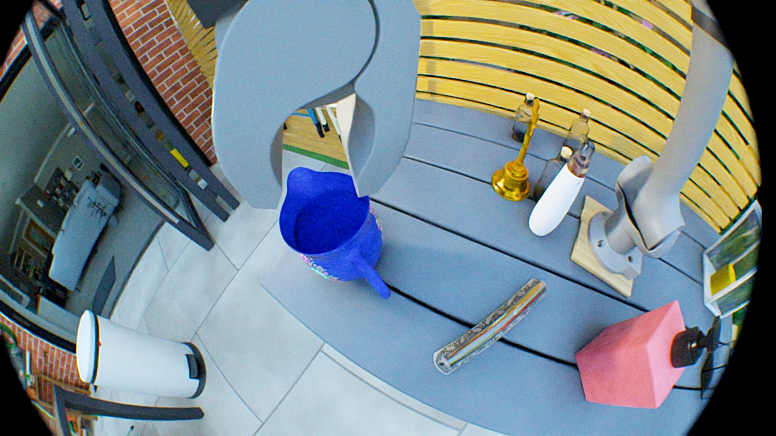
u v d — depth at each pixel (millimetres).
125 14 464
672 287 104
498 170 330
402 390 190
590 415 86
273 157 96
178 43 975
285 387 619
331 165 1283
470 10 336
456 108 466
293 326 772
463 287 247
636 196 131
